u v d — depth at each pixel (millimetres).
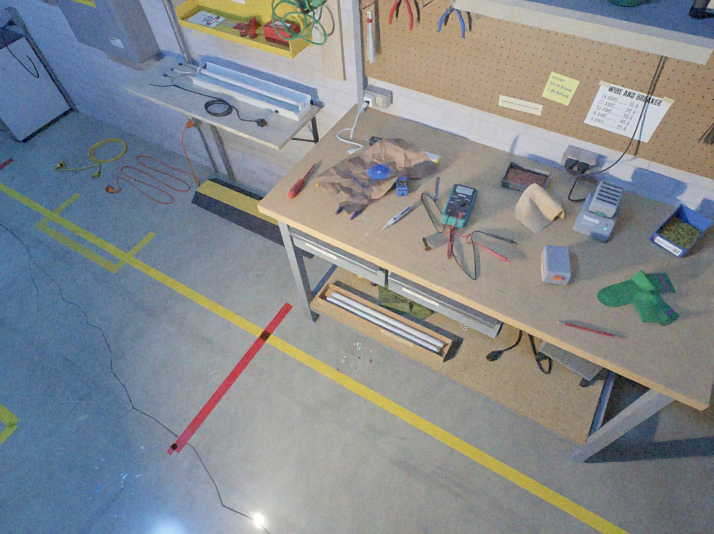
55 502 1935
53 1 2659
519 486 1896
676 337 1289
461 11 1449
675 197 1552
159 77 2261
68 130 3455
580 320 1333
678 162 1438
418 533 1812
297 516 1866
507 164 1731
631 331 1305
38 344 2386
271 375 2230
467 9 1218
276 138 1943
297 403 2143
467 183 1681
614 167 1589
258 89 2058
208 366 2272
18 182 3135
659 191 1567
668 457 1936
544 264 1405
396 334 2106
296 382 2204
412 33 1593
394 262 1485
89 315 2478
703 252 1455
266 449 2026
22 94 3229
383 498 1891
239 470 1980
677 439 1976
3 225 2902
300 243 1793
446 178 1701
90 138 3386
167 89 2196
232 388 2200
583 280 1413
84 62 2988
